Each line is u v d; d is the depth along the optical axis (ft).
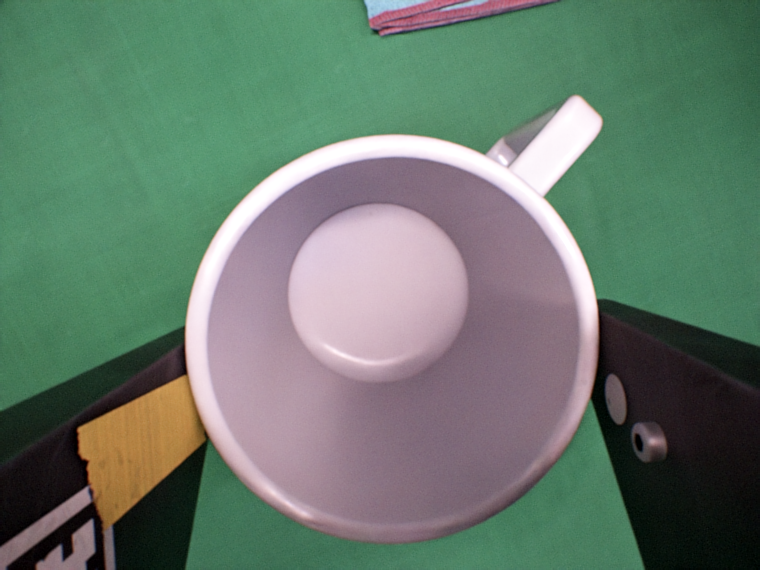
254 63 0.716
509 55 0.735
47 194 0.715
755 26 0.751
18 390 0.735
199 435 0.345
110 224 0.723
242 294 0.403
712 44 0.750
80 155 0.713
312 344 0.624
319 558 0.782
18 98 0.702
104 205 0.721
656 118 0.754
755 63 0.756
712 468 0.228
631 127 0.753
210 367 0.336
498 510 0.347
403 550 0.789
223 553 0.773
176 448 0.308
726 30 0.749
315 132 0.728
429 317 0.638
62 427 0.208
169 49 0.708
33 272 0.723
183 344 0.332
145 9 0.702
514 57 0.735
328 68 0.722
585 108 0.383
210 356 0.338
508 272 0.461
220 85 0.716
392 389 0.595
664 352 0.263
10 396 0.736
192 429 0.334
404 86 0.730
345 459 0.424
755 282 0.784
